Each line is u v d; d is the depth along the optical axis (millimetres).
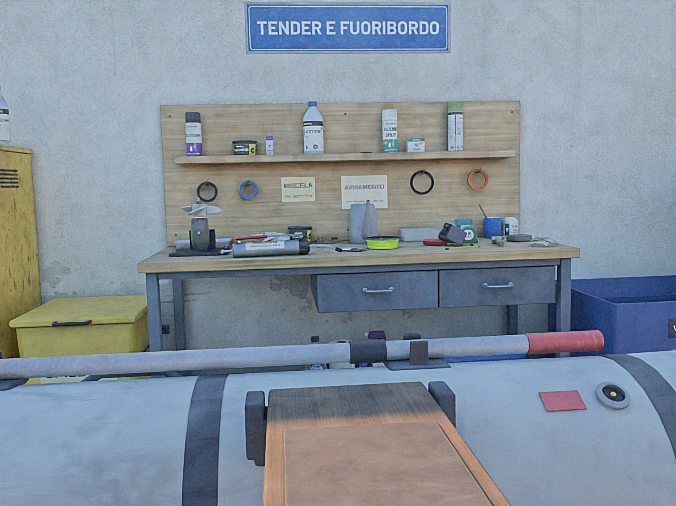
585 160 2940
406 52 2808
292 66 2768
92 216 2754
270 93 2771
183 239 2775
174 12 2698
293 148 2779
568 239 2973
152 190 2767
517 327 2926
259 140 2762
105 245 2772
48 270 2759
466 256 2289
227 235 2792
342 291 2310
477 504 540
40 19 2649
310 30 2758
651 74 2928
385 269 2302
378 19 2781
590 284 2857
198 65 2730
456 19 2815
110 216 2761
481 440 858
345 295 2313
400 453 645
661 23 2907
